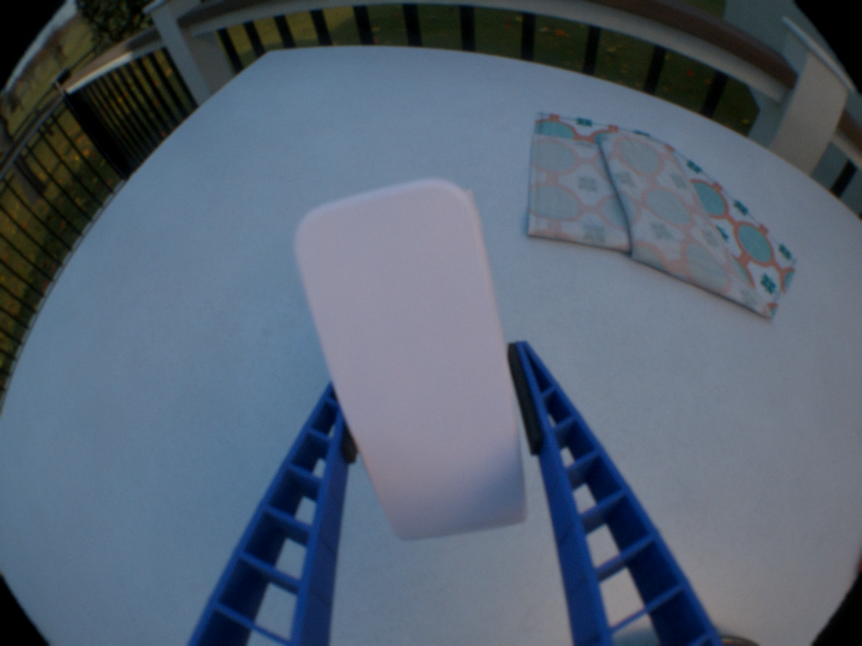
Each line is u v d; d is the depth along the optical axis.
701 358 0.221
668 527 0.180
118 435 0.239
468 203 0.056
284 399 0.240
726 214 0.270
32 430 0.248
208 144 0.394
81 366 0.273
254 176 0.345
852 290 0.221
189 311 0.281
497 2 0.424
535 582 0.178
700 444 0.197
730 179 0.290
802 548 0.145
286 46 0.642
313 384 0.243
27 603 0.139
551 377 0.082
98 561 0.191
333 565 0.056
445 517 0.081
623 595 0.167
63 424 0.248
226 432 0.233
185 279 0.297
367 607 0.180
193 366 0.258
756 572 0.151
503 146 0.323
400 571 0.189
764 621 0.129
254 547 0.052
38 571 0.175
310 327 0.261
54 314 0.312
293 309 0.269
